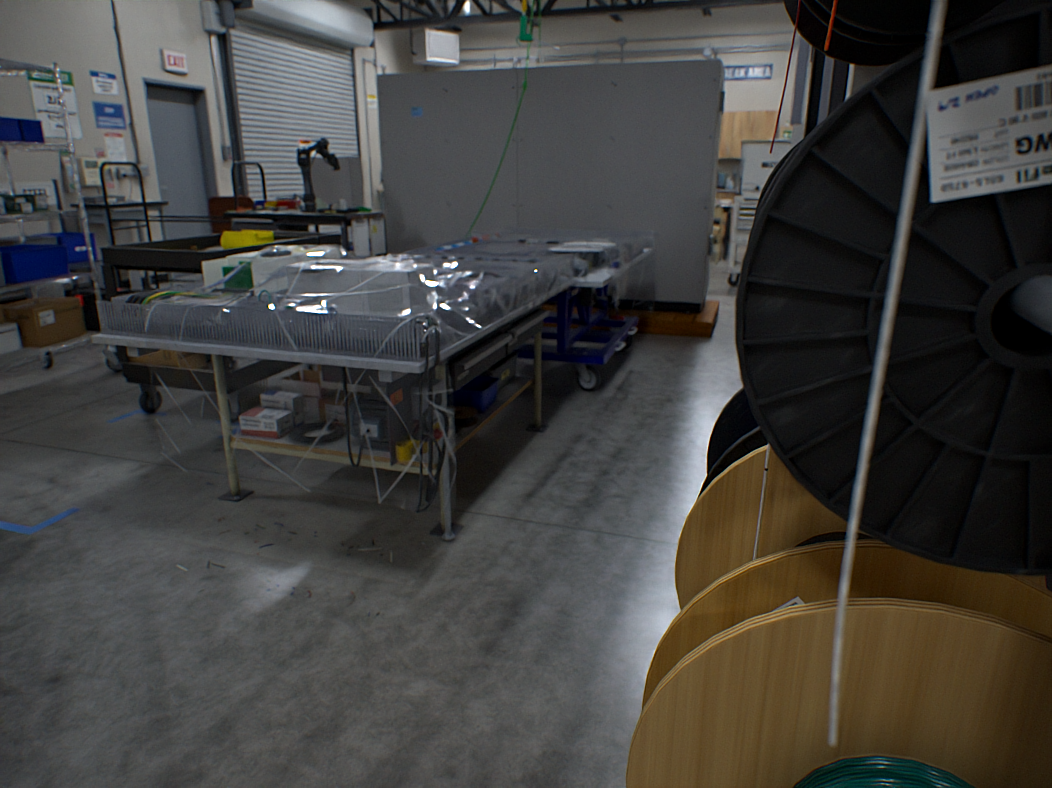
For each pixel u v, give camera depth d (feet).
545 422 11.343
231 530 7.924
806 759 1.617
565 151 17.877
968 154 1.061
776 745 1.631
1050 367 1.109
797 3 3.108
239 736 5.031
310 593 6.725
